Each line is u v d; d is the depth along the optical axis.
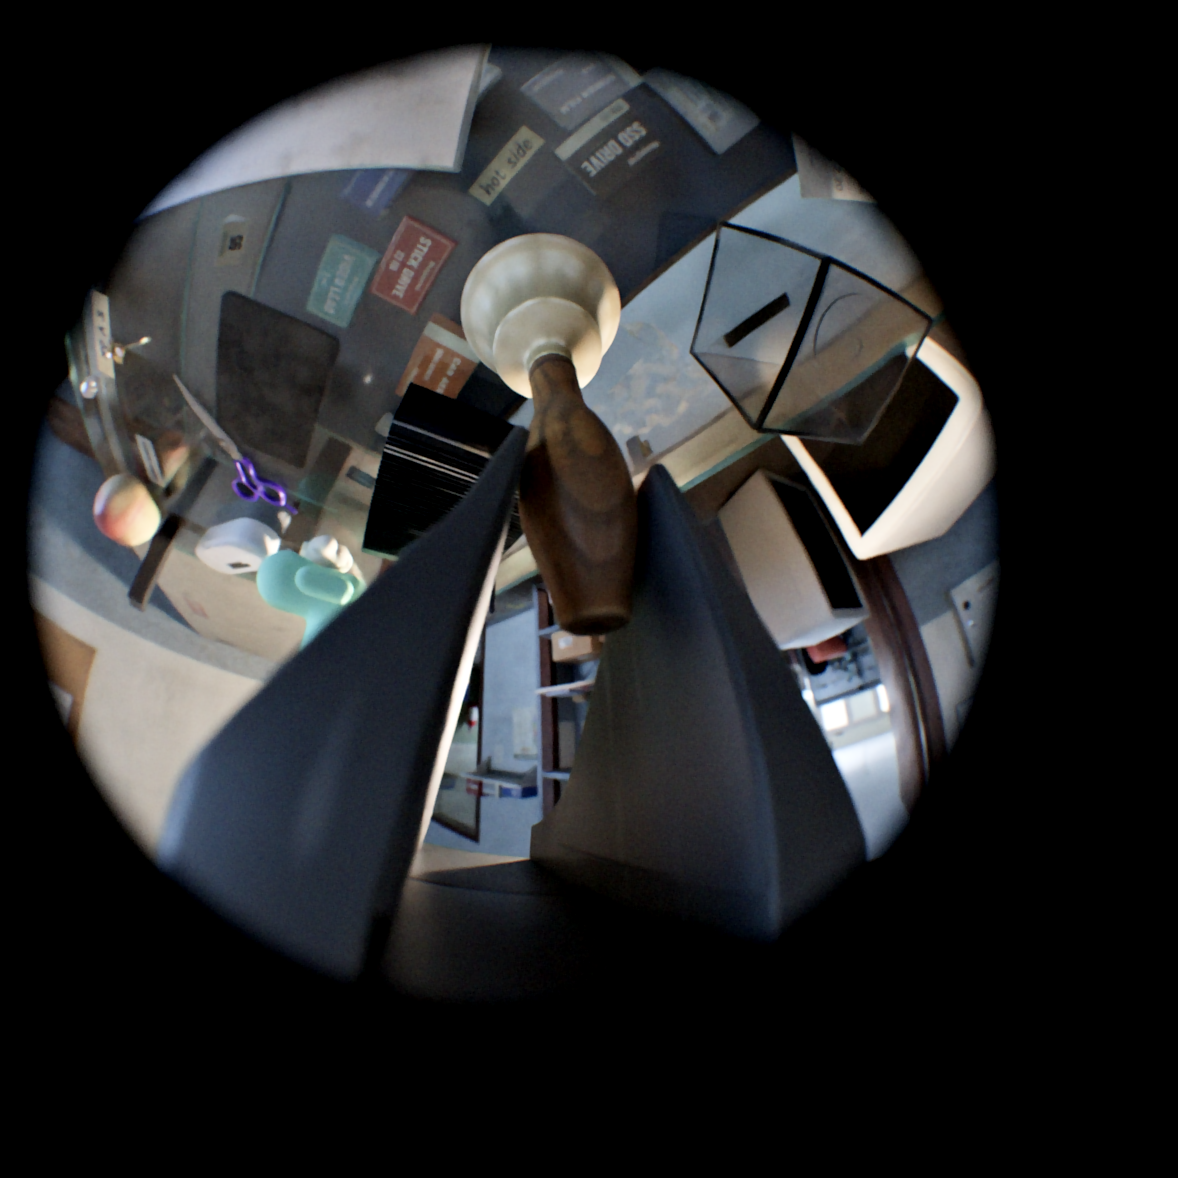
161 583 0.479
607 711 0.059
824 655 1.939
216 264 0.178
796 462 1.382
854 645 3.027
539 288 0.103
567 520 0.053
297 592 0.268
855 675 3.122
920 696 0.591
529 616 2.809
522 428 0.059
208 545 0.276
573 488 0.055
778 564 1.230
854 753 3.290
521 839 1.818
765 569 1.303
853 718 4.162
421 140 0.066
